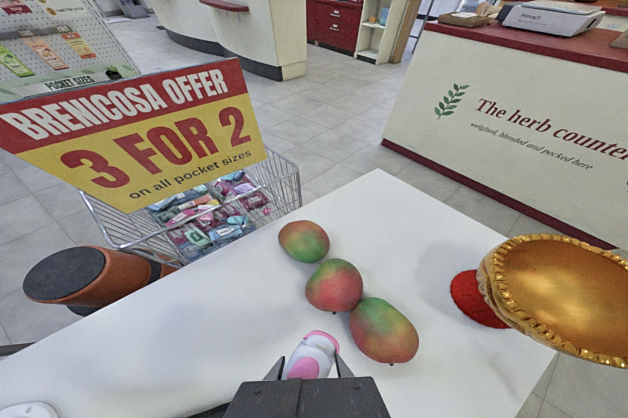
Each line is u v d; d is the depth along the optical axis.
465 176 1.555
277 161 1.754
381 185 0.596
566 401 0.871
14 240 1.285
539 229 1.379
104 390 0.326
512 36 0.960
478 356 0.358
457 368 0.347
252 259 0.458
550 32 0.963
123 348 0.358
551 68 0.920
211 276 0.434
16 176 1.613
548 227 1.390
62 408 0.313
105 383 0.331
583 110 0.939
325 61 3.114
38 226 1.347
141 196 0.374
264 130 2.023
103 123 0.263
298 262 0.455
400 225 0.516
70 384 0.329
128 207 0.376
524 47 0.929
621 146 0.935
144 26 4.102
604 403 0.869
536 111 1.046
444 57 1.149
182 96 0.289
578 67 0.870
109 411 0.312
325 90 2.547
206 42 3.087
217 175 0.436
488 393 0.329
